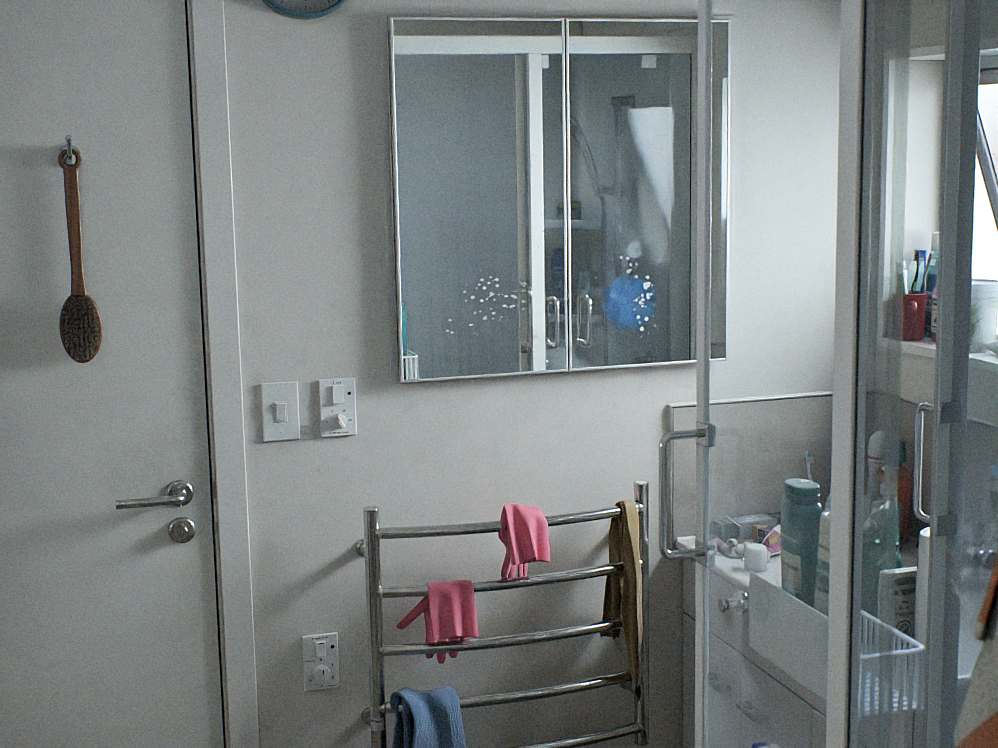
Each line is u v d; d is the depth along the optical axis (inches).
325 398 111.68
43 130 103.07
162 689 111.84
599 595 121.70
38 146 103.13
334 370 111.92
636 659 116.66
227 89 105.89
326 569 114.17
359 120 109.56
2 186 102.82
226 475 110.16
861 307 59.17
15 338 104.65
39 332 105.08
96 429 107.35
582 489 119.75
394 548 115.60
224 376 108.97
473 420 115.96
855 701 62.02
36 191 103.55
